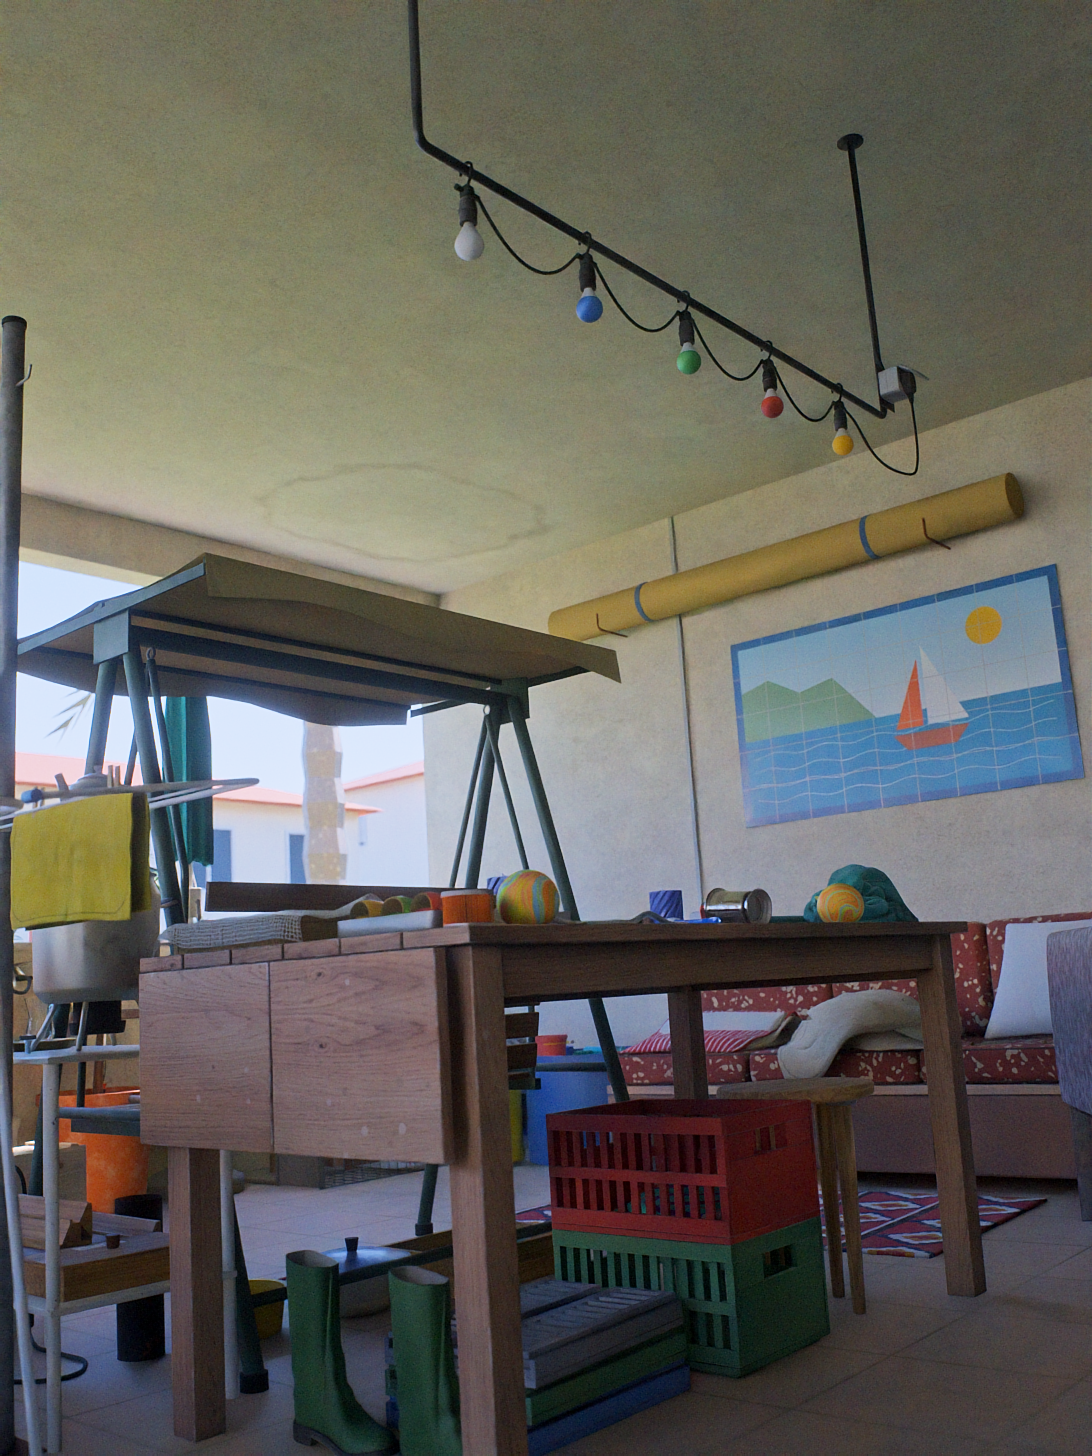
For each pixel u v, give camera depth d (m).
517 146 3.110
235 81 2.821
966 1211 2.640
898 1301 2.625
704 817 5.420
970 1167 2.683
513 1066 3.318
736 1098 2.615
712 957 2.152
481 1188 1.664
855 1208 2.579
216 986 1.983
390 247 3.506
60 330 3.818
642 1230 2.328
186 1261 2.061
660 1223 2.303
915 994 4.581
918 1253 3.021
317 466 4.928
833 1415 1.968
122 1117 2.612
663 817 5.558
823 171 3.275
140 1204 2.554
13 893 2.011
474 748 6.339
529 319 3.935
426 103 2.936
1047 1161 3.665
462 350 4.102
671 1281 2.277
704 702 5.478
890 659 4.926
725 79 2.912
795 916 2.977
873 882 2.754
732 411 4.663
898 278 3.812
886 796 4.881
